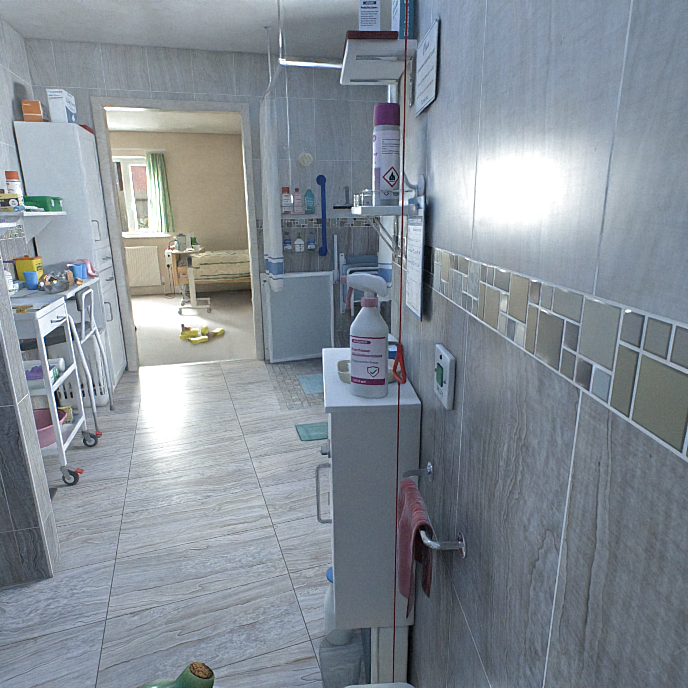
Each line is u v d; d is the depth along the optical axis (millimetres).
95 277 3172
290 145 3884
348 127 3961
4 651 1460
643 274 312
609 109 344
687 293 276
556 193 422
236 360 4264
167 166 7352
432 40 817
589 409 379
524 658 517
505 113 529
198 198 7578
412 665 1210
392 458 1033
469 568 706
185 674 648
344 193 4092
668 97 286
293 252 3995
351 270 4170
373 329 982
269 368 4043
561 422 424
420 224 905
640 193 313
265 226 3822
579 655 404
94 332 3073
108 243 3668
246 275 6975
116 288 3832
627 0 321
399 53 972
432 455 926
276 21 3045
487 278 599
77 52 3374
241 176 7654
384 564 1105
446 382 759
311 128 3891
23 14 2902
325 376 1162
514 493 532
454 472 774
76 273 2985
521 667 526
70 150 3069
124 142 7127
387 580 1117
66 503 2197
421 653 1089
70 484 2336
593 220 367
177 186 7458
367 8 1037
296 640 1485
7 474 1621
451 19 724
